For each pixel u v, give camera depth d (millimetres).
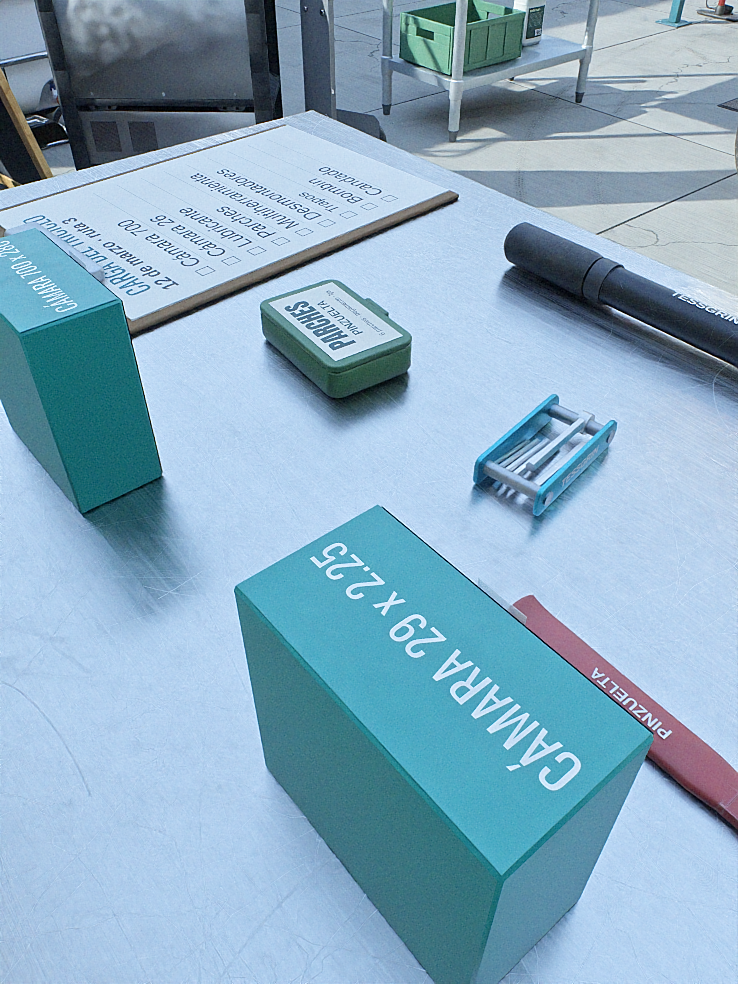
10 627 336
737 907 256
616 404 452
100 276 537
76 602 346
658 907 256
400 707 194
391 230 613
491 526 381
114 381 356
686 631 336
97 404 357
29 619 339
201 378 468
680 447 424
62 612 342
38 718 305
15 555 366
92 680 317
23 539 373
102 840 271
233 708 308
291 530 378
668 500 395
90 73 2374
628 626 338
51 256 364
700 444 426
